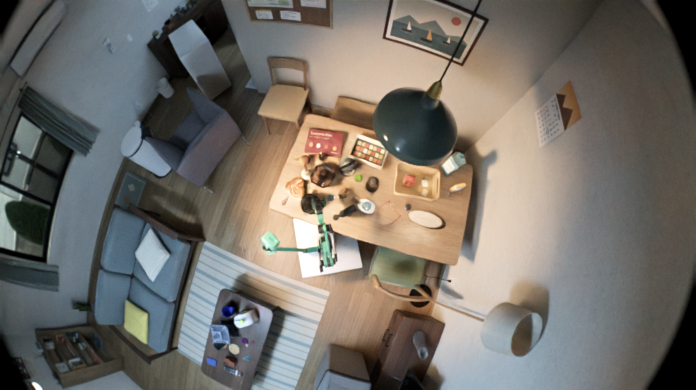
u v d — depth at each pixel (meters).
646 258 0.228
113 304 1.387
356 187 1.645
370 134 1.763
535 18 0.777
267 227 2.264
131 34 1.746
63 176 1.431
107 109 1.890
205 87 2.439
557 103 0.946
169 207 2.304
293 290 2.089
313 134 1.724
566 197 0.809
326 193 1.631
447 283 1.916
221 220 2.276
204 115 1.899
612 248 0.430
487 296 1.255
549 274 0.784
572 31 0.663
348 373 1.384
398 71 1.743
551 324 0.626
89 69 1.361
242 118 2.622
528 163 1.227
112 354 1.570
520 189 1.268
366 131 1.770
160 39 2.077
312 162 1.696
